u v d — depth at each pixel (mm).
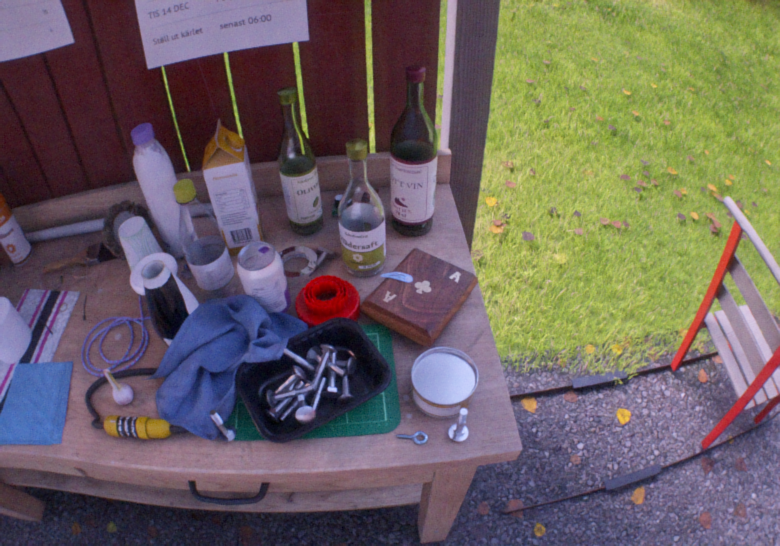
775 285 1834
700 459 1292
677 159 2502
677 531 1124
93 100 700
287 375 640
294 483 676
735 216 993
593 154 2454
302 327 676
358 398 570
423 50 753
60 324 679
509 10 3738
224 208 725
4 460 623
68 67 633
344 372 604
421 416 605
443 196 917
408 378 645
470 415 606
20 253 770
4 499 949
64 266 730
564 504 1244
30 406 555
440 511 908
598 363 1588
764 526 1074
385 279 717
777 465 1216
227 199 714
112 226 739
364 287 756
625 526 1170
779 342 885
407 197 770
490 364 660
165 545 1103
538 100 2803
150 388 616
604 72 3193
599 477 1296
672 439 1361
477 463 586
